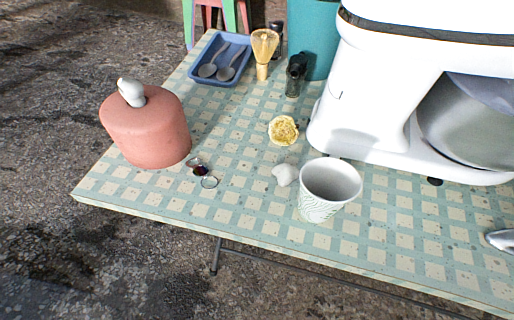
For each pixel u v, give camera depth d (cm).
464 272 41.6
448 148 43.3
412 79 37.6
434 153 48.8
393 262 42.0
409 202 48.3
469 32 31.5
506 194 50.0
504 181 47.6
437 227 45.7
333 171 41.9
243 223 44.8
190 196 47.4
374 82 39.4
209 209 46.1
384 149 48.9
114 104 43.8
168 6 210.6
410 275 41.0
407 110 42.0
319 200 35.8
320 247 42.9
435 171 47.6
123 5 219.9
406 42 33.7
